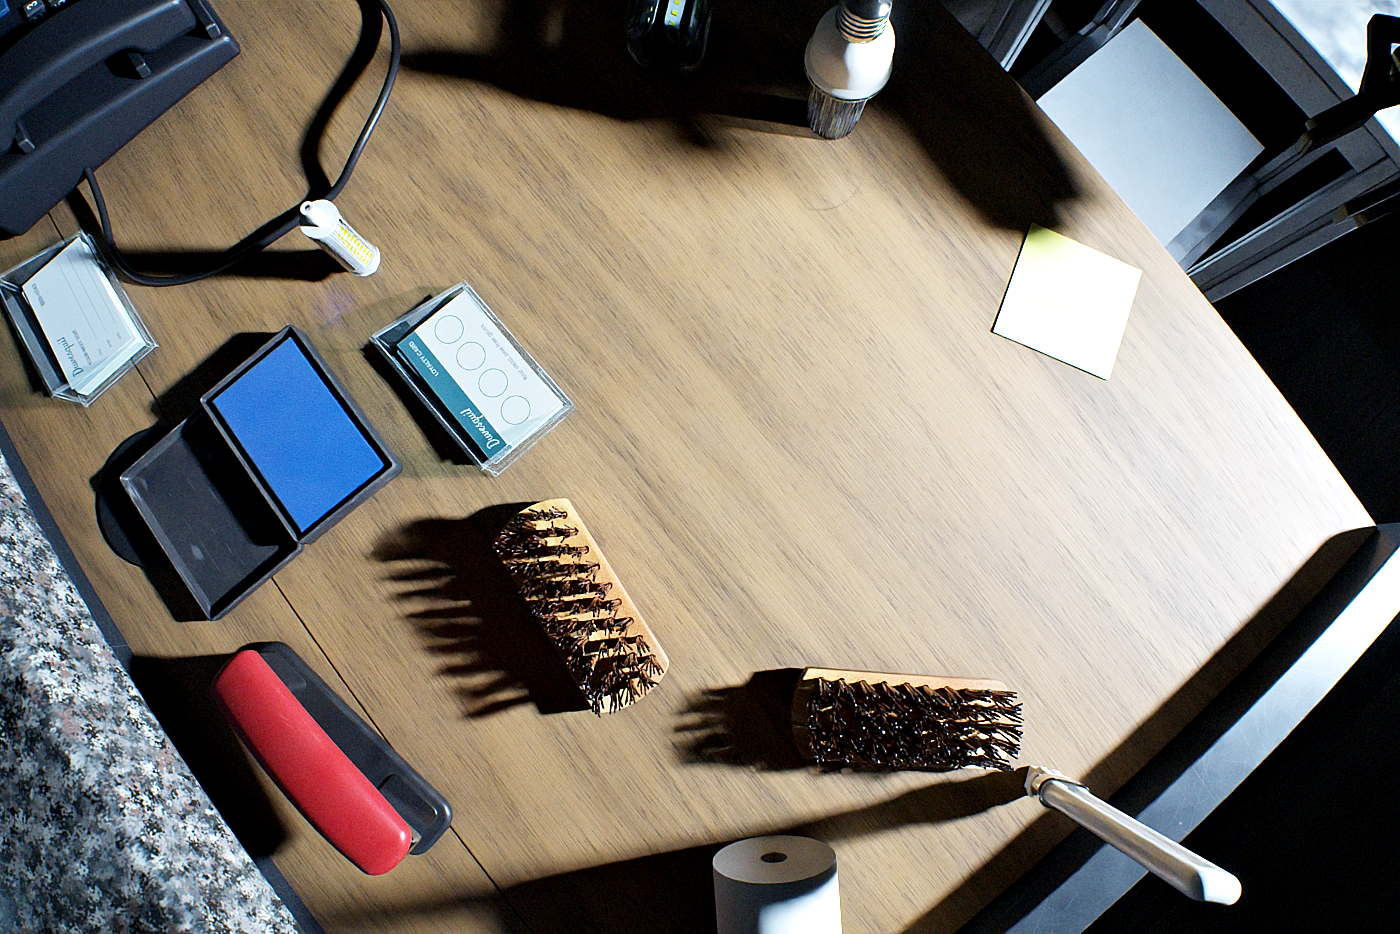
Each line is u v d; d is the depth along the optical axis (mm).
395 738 419
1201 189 990
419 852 405
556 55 463
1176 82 1008
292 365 427
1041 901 381
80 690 148
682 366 442
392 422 438
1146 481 434
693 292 446
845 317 445
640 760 418
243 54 465
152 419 439
